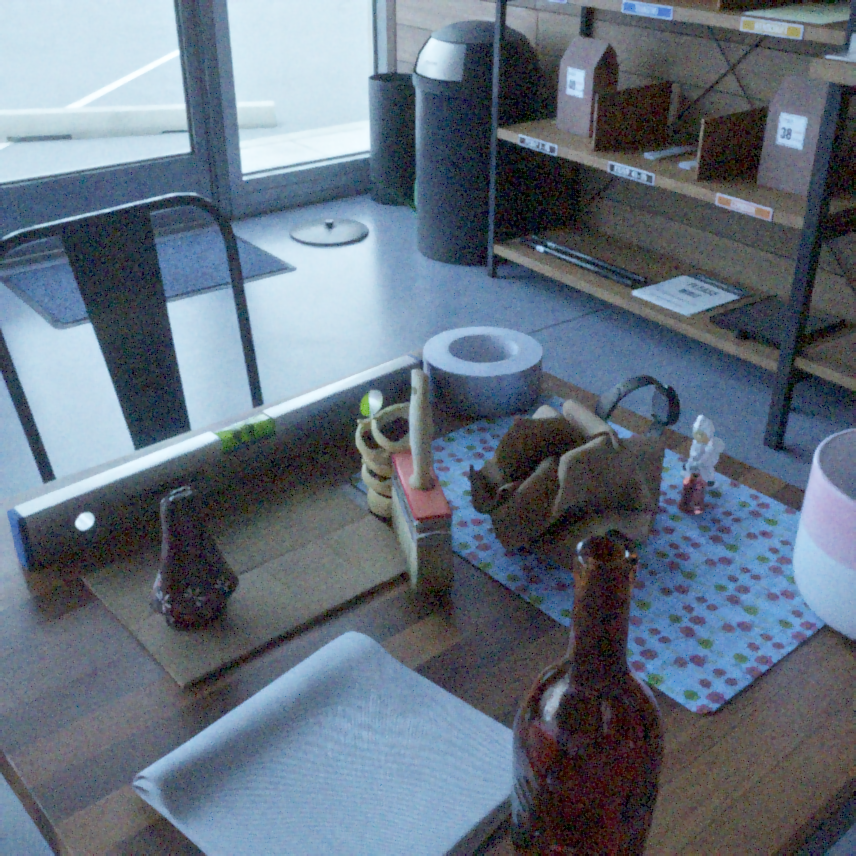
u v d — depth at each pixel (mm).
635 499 926
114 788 680
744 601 845
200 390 2809
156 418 1475
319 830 646
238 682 765
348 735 714
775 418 2503
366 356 2997
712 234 3212
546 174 3726
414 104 4085
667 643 800
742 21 2477
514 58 3353
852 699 752
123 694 754
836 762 701
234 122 3924
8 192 3567
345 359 2979
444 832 643
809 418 2678
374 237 3897
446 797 667
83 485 901
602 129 3028
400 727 721
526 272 3583
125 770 693
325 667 759
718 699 748
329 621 825
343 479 1008
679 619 825
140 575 869
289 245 3818
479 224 3567
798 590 857
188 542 776
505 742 709
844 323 2895
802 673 775
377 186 4225
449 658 788
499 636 810
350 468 1026
